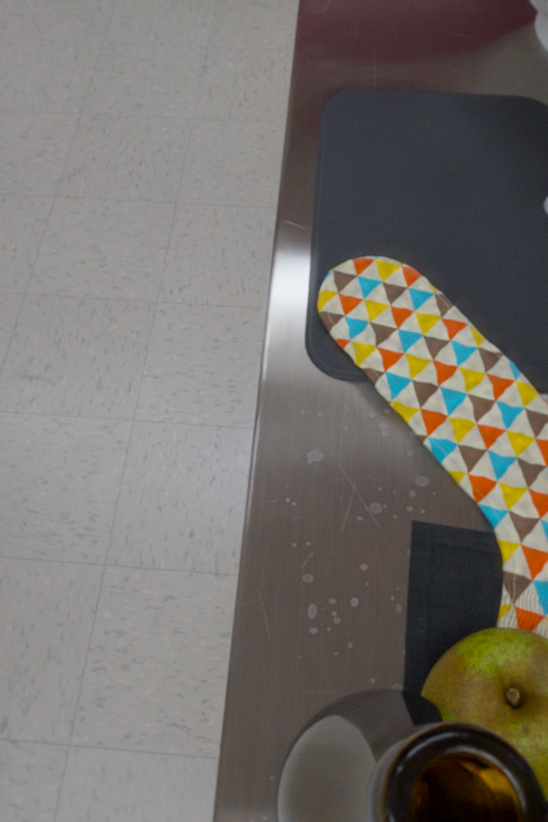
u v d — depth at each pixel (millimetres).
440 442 421
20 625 1276
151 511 1378
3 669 1240
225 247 1695
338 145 547
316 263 491
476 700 307
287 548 397
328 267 489
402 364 444
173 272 1660
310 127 561
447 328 457
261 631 376
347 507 408
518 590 378
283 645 372
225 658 1246
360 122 559
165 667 1239
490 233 503
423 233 503
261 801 338
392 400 435
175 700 1214
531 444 420
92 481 1409
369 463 422
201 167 1824
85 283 1647
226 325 1587
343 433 431
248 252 1687
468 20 624
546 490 406
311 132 558
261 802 338
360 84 585
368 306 466
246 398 1496
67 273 1662
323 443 428
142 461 1429
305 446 427
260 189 1785
